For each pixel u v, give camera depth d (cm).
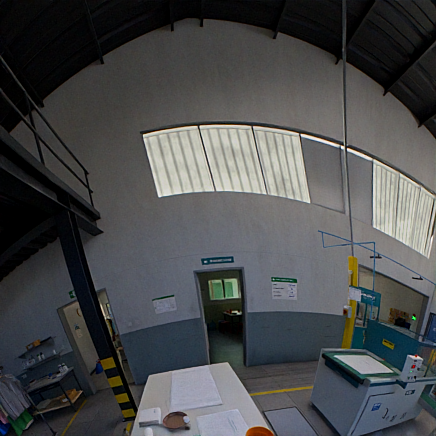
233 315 565.8
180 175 119.4
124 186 123.4
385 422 144.8
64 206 79.1
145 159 84.4
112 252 214.9
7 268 168.0
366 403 126.0
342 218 110.3
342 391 156.5
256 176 104.8
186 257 229.2
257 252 213.0
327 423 200.0
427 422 126.4
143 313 296.2
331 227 135.4
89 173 88.9
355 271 109.9
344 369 141.6
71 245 121.4
